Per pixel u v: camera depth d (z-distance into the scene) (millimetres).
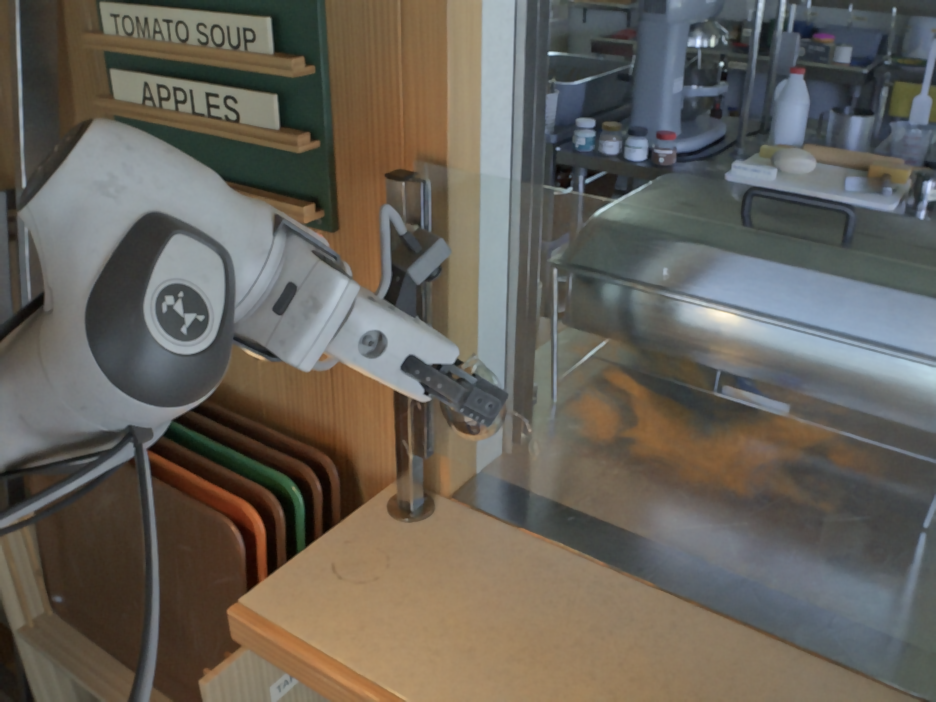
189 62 1079
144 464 486
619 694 848
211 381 491
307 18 945
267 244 552
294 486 1091
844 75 4130
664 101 2675
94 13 1171
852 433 1205
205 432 1249
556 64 3434
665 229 1170
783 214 1230
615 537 1052
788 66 2771
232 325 510
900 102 4003
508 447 1203
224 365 501
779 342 1099
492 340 1105
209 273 495
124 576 1239
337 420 1196
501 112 983
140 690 423
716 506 1110
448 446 1090
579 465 1188
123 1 1108
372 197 1007
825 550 1035
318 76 967
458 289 1008
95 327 452
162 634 1224
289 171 1050
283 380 1232
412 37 893
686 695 847
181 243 488
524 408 1230
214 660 1163
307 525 1176
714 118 2978
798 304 1065
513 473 1166
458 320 1026
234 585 1083
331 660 883
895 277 1033
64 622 1356
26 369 489
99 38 1109
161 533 1147
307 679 899
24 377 491
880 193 2366
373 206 1011
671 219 1206
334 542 1045
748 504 1114
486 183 997
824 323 1049
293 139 978
